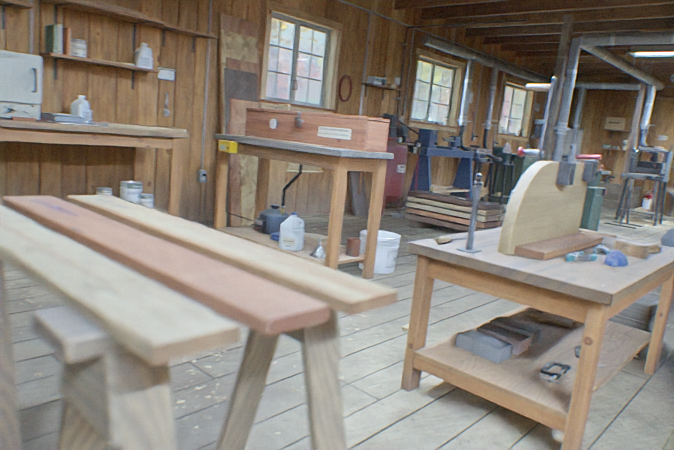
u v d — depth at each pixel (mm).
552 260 2029
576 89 11548
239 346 2481
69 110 4227
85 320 822
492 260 1923
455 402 2158
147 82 4653
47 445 1631
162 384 860
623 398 2345
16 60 3375
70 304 862
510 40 8384
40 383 1983
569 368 2124
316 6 5914
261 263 1150
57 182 4263
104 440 1034
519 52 9533
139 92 4618
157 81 4719
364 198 6757
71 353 756
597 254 2246
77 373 867
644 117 9164
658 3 5474
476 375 1999
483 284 1967
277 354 2438
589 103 11392
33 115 3535
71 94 4215
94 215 1475
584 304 1734
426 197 6073
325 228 5627
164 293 898
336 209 3428
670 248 2597
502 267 1860
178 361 2270
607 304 1641
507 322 2450
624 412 2216
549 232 2332
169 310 823
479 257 1951
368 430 1889
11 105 3430
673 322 3540
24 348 2248
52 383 1991
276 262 1171
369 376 2309
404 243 5251
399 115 7336
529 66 10104
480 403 2170
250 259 1174
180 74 4868
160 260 1095
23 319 2542
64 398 910
